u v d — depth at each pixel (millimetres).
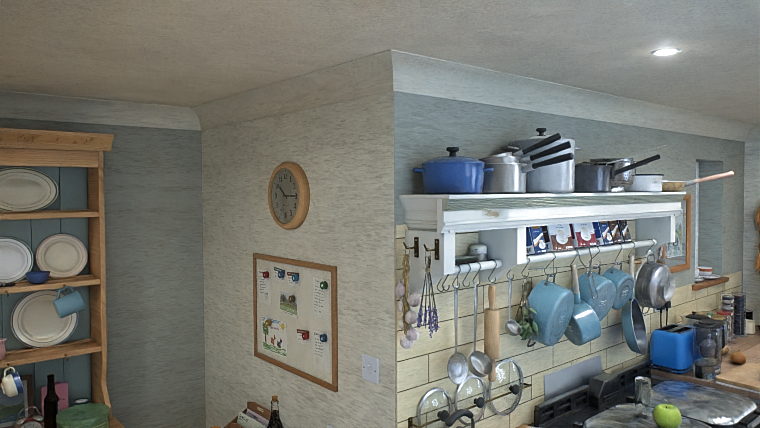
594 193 2206
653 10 1332
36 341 2423
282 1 1254
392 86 1818
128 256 2745
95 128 2640
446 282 1988
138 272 2776
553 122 2403
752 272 3857
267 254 2467
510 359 2214
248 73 2017
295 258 2295
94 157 2435
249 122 2565
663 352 2850
